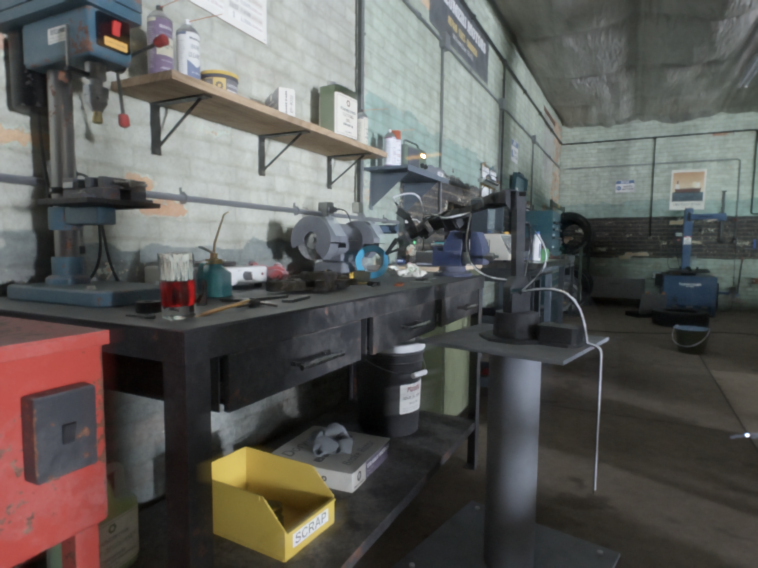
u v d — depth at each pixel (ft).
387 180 8.833
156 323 2.583
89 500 2.328
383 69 9.216
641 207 28.734
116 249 4.641
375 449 5.867
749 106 25.861
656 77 21.356
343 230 6.354
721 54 18.115
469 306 6.301
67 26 3.291
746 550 5.532
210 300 3.664
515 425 4.859
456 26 12.603
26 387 2.061
